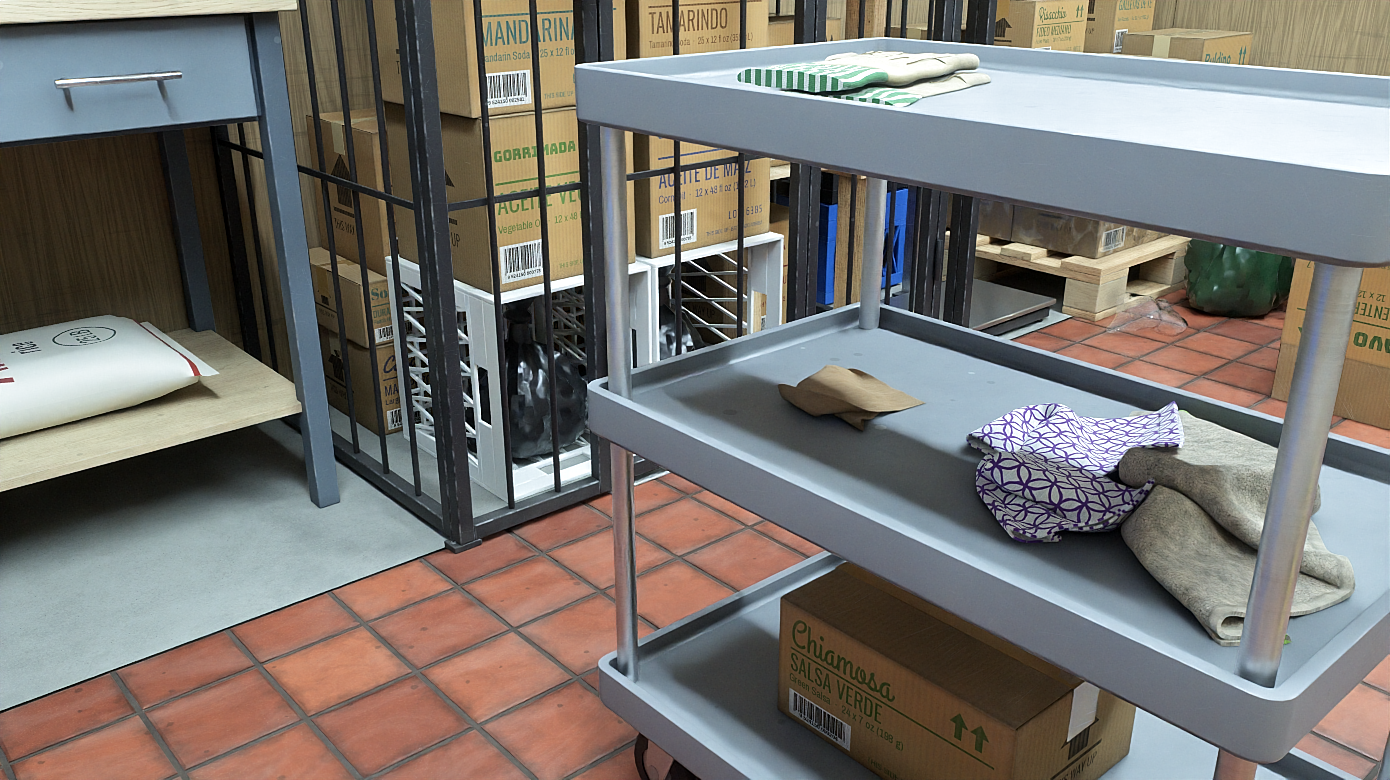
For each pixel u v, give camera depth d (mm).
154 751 1468
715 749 1187
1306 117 910
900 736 1139
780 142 903
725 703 1293
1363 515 975
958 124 774
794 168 2223
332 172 2373
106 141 2235
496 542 1966
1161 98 1016
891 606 1208
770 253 2411
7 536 1994
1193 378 2668
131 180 2283
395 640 1695
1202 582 844
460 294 2043
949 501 1003
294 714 1536
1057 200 732
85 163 2221
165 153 2251
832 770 1189
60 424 1938
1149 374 2692
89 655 1664
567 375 2274
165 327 2404
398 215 2187
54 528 2020
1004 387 1252
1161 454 953
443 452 1895
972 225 2629
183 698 1569
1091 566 899
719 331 2865
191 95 1747
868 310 1430
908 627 1171
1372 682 1589
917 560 901
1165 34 3286
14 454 1827
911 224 3074
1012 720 1033
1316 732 1493
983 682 1085
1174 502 910
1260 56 3477
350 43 2495
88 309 2297
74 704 1558
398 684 1596
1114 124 882
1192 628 819
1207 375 2685
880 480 1042
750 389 1250
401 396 2334
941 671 1102
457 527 1923
